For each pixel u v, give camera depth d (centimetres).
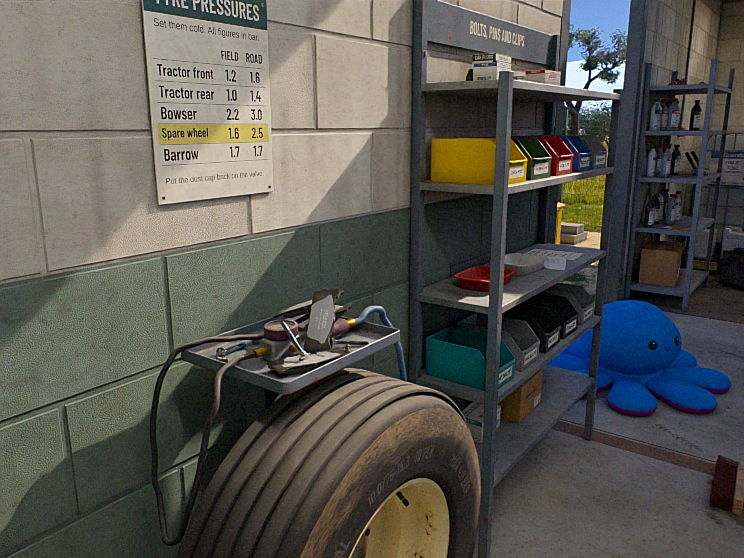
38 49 95.8
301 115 144.1
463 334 206.7
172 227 119.9
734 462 244.6
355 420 105.7
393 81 171.2
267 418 110.4
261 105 132.9
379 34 163.4
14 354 99.2
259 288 140.8
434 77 187.8
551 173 204.7
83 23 100.8
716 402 302.5
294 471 99.4
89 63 102.5
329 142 153.2
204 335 129.8
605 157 244.0
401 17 170.2
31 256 99.2
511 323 217.8
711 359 370.8
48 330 103.1
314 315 120.8
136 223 113.5
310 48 143.4
